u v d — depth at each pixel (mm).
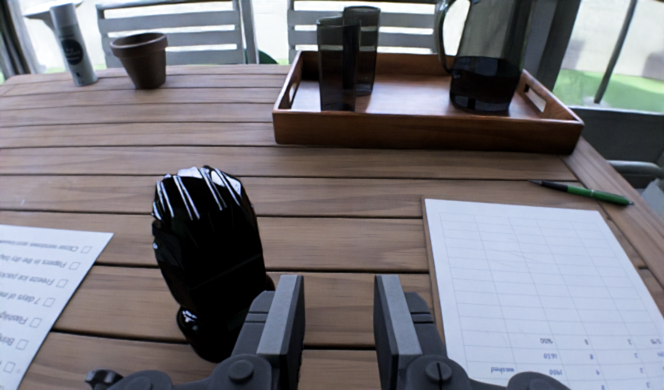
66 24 654
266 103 653
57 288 312
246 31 1231
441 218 395
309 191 439
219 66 817
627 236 377
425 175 469
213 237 195
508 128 494
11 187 440
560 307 300
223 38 1091
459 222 390
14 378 238
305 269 343
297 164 488
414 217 405
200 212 184
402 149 522
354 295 318
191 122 592
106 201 419
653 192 745
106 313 296
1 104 679
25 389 234
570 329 282
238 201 198
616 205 421
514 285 321
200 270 201
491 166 488
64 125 585
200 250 194
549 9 1137
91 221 390
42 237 365
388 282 102
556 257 348
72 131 566
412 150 520
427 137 510
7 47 1209
